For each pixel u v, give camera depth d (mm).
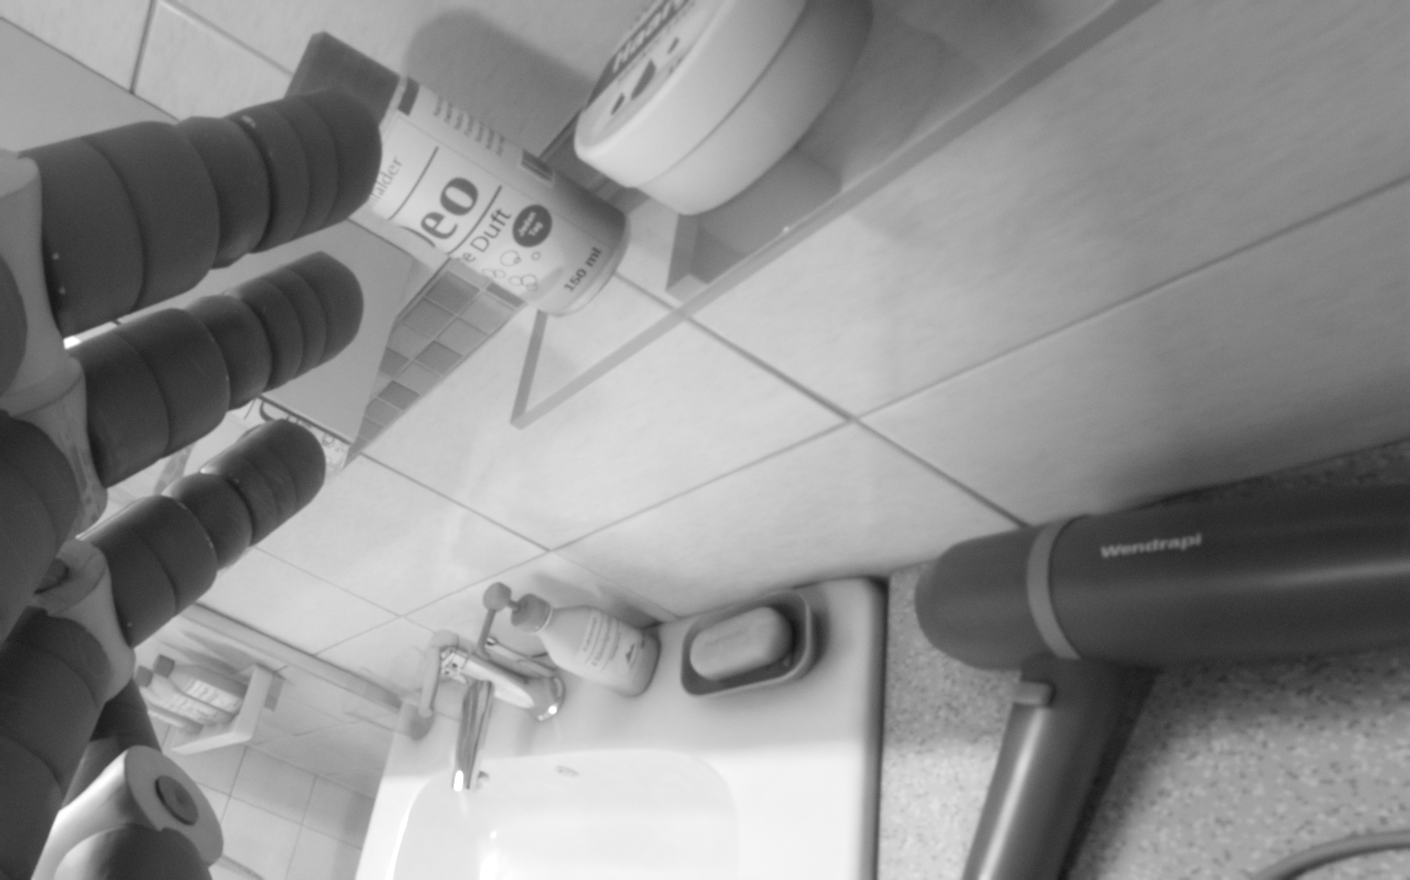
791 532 565
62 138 403
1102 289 351
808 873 518
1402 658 338
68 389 85
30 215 65
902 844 485
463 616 871
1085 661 400
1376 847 322
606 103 290
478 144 315
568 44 335
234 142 79
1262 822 355
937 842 468
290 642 1139
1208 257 327
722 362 454
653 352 464
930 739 494
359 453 658
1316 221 305
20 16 406
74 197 68
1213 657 365
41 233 67
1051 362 389
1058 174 318
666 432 518
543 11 327
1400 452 363
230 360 101
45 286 70
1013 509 479
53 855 98
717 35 241
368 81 307
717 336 442
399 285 450
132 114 420
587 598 747
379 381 567
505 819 988
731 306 420
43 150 69
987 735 467
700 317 432
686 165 272
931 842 471
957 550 451
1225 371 365
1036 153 314
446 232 334
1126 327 362
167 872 87
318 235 440
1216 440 397
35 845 80
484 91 363
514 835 979
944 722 491
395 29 352
